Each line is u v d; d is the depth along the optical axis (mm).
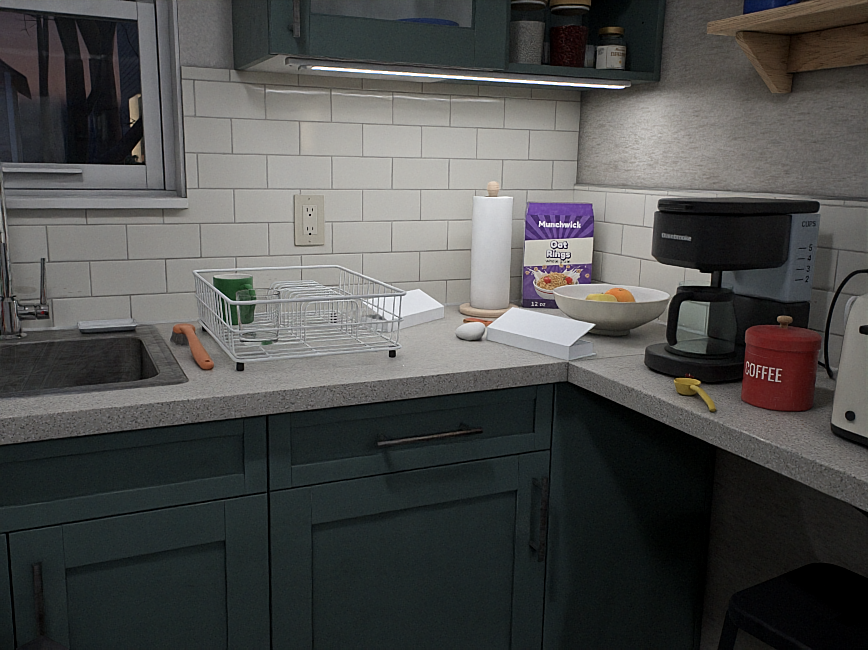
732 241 1311
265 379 1342
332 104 1852
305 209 1864
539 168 2105
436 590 1533
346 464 1399
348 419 1385
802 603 1203
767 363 1216
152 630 1320
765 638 1148
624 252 1982
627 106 1951
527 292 2043
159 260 1760
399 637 1518
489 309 1927
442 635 1557
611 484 1652
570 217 2000
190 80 1719
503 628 1615
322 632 1449
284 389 1286
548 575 1627
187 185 1755
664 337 1727
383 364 1455
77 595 1260
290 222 1862
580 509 1630
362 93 1876
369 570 1465
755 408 1231
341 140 1876
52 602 1239
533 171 2099
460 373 1412
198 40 1719
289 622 1409
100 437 1223
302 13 1472
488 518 1552
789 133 1534
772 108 1566
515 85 1978
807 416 1197
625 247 1978
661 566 1750
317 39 1492
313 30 1486
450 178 2006
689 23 1750
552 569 1629
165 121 1796
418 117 1943
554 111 2092
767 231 1341
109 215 1702
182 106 1729
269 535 1374
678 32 1782
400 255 1989
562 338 1535
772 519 1631
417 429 1452
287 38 1469
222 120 1760
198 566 1331
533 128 2076
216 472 1314
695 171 1760
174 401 1218
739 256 1321
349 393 1333
